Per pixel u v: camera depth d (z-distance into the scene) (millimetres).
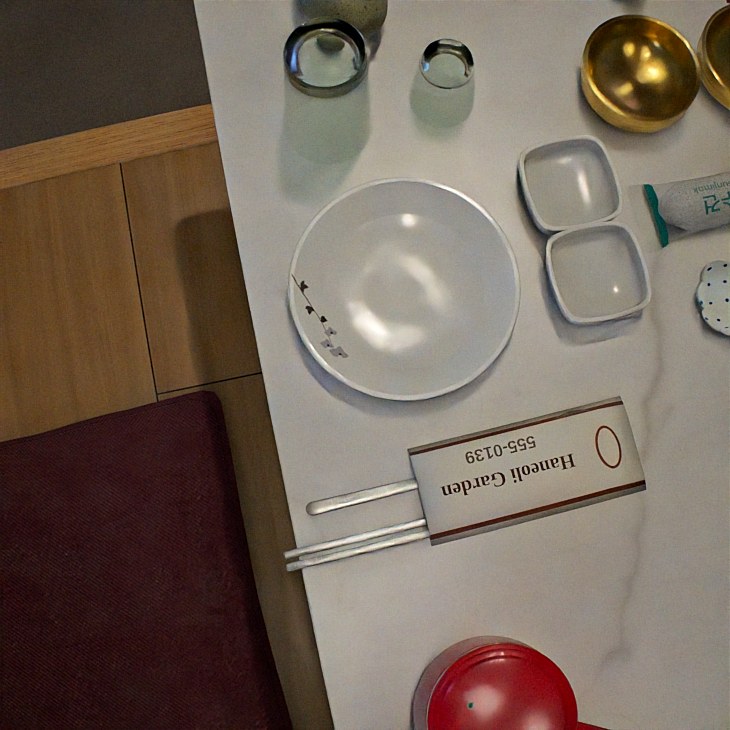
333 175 774
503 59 797
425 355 736
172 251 1130
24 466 1037
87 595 1004
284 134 782
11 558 1011
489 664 593
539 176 768
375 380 723
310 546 709
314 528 715
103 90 1505
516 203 769
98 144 1160
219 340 1108
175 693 981
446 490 706
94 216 1140
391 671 693
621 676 692
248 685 991
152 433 1048
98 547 1015
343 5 748
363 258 753
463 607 703
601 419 719
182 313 1114
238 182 773
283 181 773
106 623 997
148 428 1051
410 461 726
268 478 1075
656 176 775
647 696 688
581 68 768
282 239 762
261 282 755
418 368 732
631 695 688
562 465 710
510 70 794
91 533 1018
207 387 1096
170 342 1107
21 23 1533
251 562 1055
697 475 723
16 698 981
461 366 726
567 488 707
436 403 735
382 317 743
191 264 1127
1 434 1084
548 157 768
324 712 1021
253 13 806
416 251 755
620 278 750
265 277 756
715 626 699
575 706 591
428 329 741
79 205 1143
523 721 583
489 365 722
